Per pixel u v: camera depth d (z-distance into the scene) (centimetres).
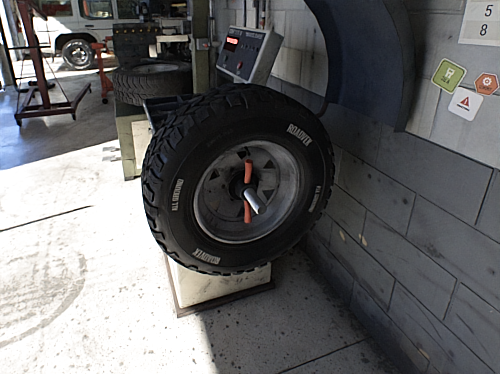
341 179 150.4
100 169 298.6
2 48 612.9
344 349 139.5
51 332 149.3
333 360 135.3
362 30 114.6
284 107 103.0
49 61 919.1
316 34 154.3
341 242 156.6
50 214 234.8
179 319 154.2
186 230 106.5
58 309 160.6
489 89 84.9
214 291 158.9
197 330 148.8
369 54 117.0
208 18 234.9
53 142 361.1
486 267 92.0
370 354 137.3
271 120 102.2
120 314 157.3
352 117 137.8
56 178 284.4
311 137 109.7
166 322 152.9
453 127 95.8
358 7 108.5
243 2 226.9
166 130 102.6
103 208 240.5
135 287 172.3
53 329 150.7
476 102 88.5
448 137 97.7
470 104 90.1
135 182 275.3
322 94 155.8
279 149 110.1
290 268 182.7
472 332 98.5
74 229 218.3
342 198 151.5
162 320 153.9
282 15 182.6
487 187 89.1
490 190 88.6
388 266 128.8
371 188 132.2
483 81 86.1
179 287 150.9
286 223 121.4
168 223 103.0
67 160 317.6
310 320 152.5
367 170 133.1
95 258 192.7
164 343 143.4
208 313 156.9
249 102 98.3
